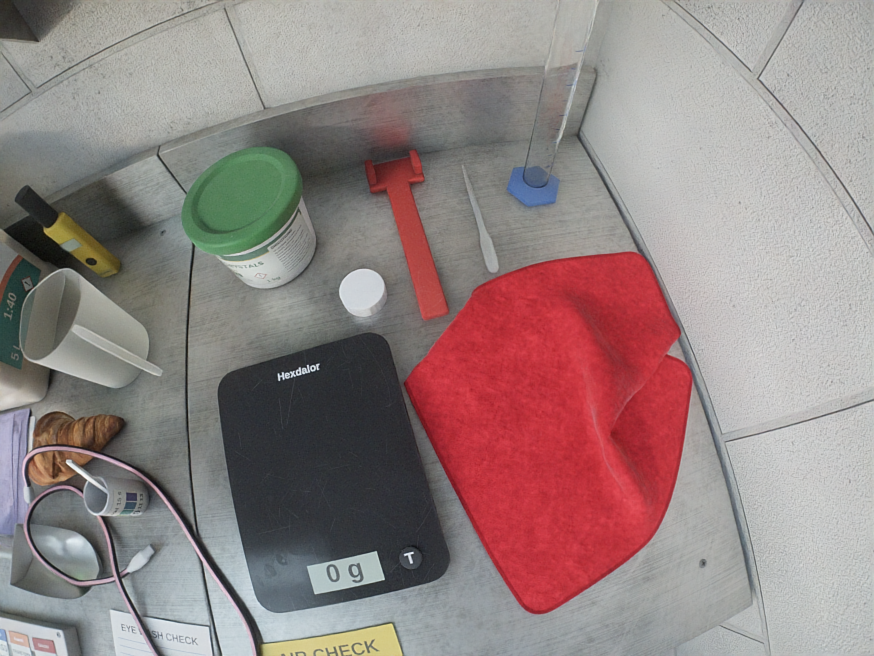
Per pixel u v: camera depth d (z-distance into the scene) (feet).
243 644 0.871
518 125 1.461
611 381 1.051
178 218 1.418
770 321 0.828
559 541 0.992
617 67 1.163
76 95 0.835
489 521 1.017
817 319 0.677
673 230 1.156
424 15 1.016
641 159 1.217
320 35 0.998
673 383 1.154
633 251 1.342
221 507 1.023
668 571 0.951
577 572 0.958
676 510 1.017
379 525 0.967
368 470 1.020
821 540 0.674
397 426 1.064
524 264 1.317
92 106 0.899
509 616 0.924
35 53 0.639
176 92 1.002
